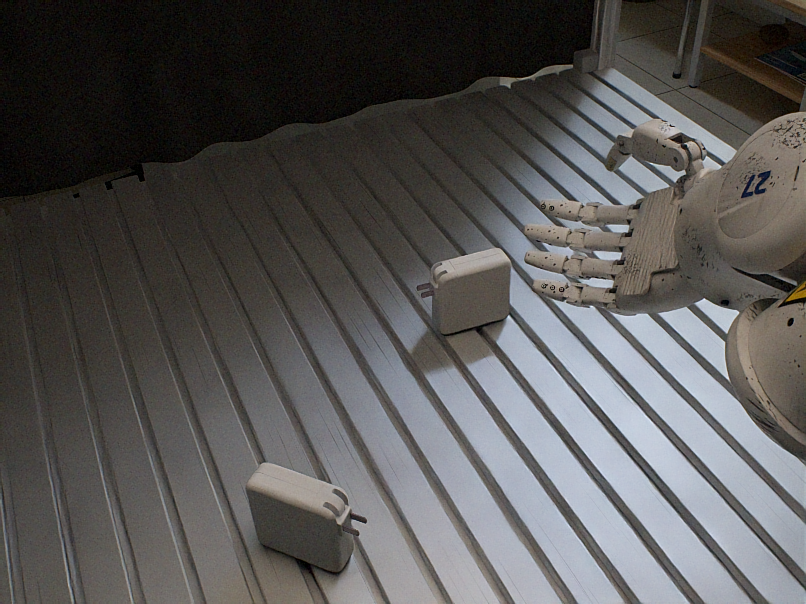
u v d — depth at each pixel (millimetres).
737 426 829
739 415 839
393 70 1325
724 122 2751
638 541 737
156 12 1117
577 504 768
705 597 696
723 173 449
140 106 1190
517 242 1065
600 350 915
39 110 1130
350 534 717
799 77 2621
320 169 1213
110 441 846
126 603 712
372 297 996
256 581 737
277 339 948
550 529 750
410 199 1146
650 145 554
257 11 1190
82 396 894
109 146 1206
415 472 803
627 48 3187
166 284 1030
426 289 1003
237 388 894
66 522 791
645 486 780
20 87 1106
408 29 1288
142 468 819
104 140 1198
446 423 863
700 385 871
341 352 929
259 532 734
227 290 1018
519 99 1344
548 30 1386
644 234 566
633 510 761
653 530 745
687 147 536
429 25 1286
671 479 785
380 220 1112
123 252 1082
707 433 824
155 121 1202
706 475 796
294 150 1254
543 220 1098
